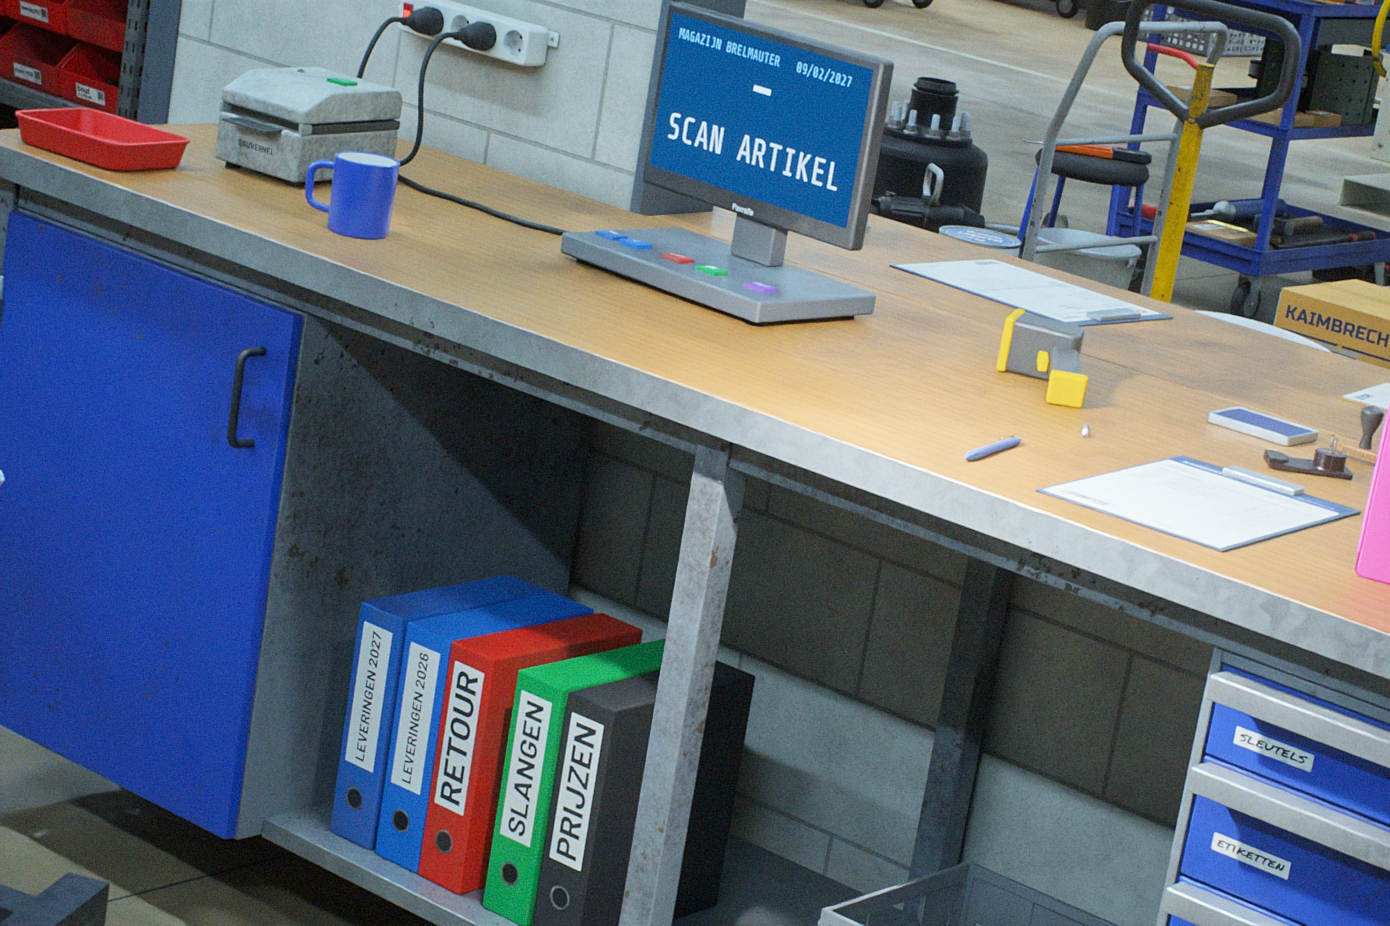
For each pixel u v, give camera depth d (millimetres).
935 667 4483
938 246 4839
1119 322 4505
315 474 4321
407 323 4050
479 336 3978
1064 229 9152
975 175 10274
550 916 4183
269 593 4321
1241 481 3746
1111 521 3504
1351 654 3289
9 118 8271
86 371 4471
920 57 14091
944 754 4402
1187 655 4234
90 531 4499
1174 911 3466
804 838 4655
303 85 4538
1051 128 7619
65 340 4492
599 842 4136
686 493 4725
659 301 4190
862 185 4167
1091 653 4325
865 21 14968
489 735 4235
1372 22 9663
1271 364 4405
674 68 4363
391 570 4487
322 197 4485
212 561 4354
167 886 4603
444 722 4266
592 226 4583
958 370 4079
